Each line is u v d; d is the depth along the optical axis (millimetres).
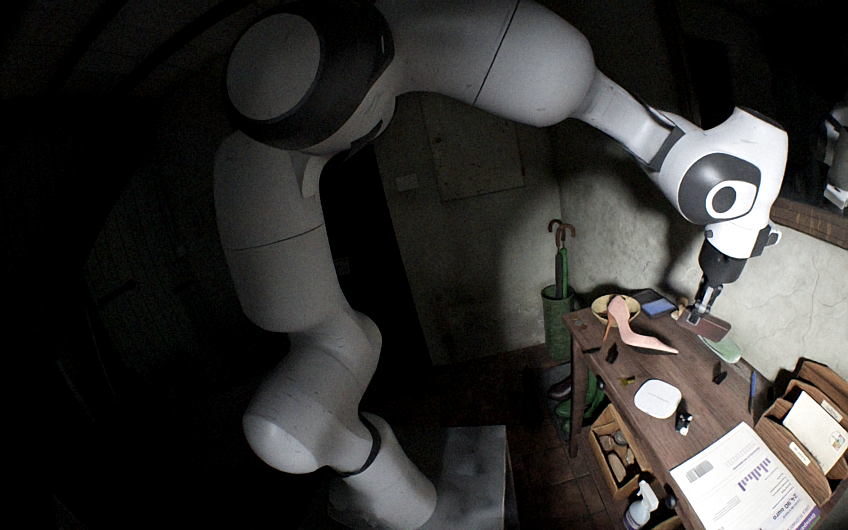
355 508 359
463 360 1997
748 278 461
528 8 163
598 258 1317
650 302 811
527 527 830
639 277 978
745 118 185
